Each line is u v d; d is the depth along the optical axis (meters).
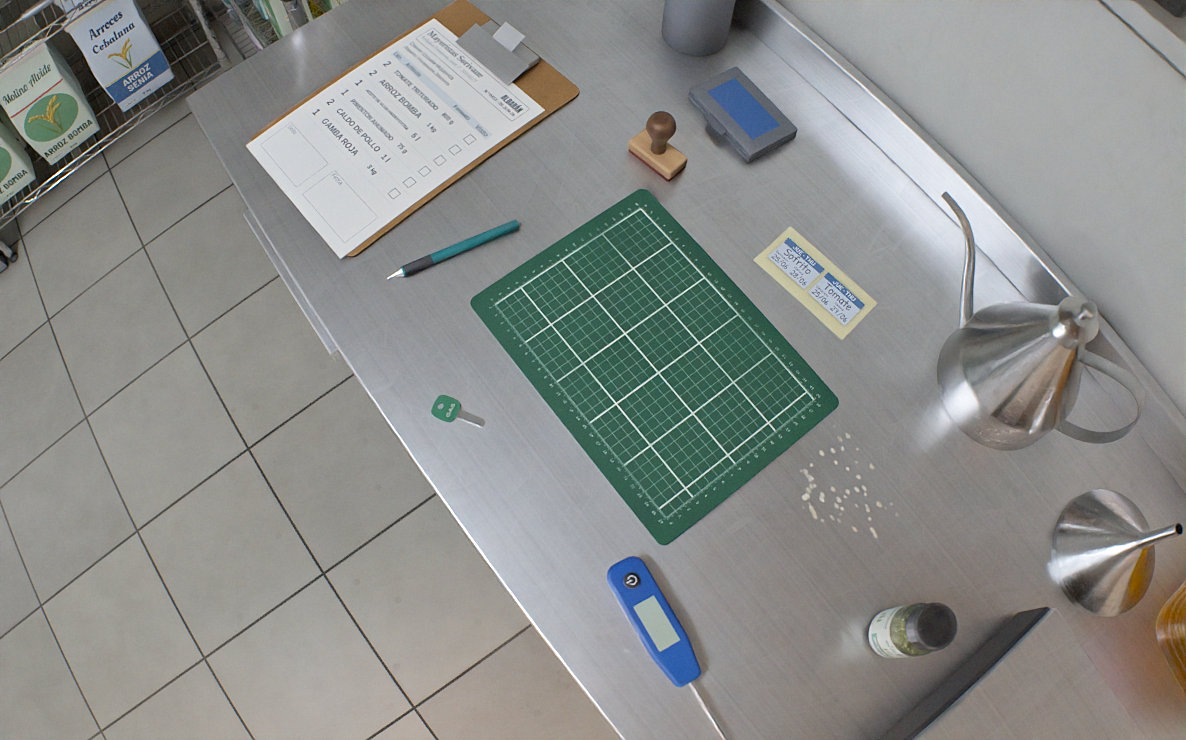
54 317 1.763
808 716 0.634
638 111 0.860
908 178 0.833
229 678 1.465
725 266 0.790
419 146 0.839
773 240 0.801
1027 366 0.635
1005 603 0.666
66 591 1.515
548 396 0.736
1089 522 0.663
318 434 1.658
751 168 0.833
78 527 1.570
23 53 1.479
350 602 1.531
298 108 0.862
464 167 0.828
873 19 0.751
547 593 0.675
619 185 0.824
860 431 0.728
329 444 1.651
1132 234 0.624
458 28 0.905
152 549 1.558
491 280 0.783
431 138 0.842
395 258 0.792
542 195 0.819
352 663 1.486
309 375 1.707
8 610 1.490
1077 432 0.689
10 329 1.752
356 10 0.925
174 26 2.098
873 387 0.744
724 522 0.697
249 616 1.514
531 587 0.676
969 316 0.706
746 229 0.806
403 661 1.490
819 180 0.829
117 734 1.406
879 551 0.687
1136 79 0.528
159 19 2.038
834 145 0.847
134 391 1.691
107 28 1.580
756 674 0.649
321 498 1.608
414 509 1.602
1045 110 0.634
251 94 0.877
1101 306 0.708
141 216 1.867
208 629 1.501
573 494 0.707
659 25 0.911
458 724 1.448
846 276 0.786
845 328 0.765
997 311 0.686
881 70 0.791
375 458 1.641
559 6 0.922
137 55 1.689
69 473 1.615
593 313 0.767
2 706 1.407
